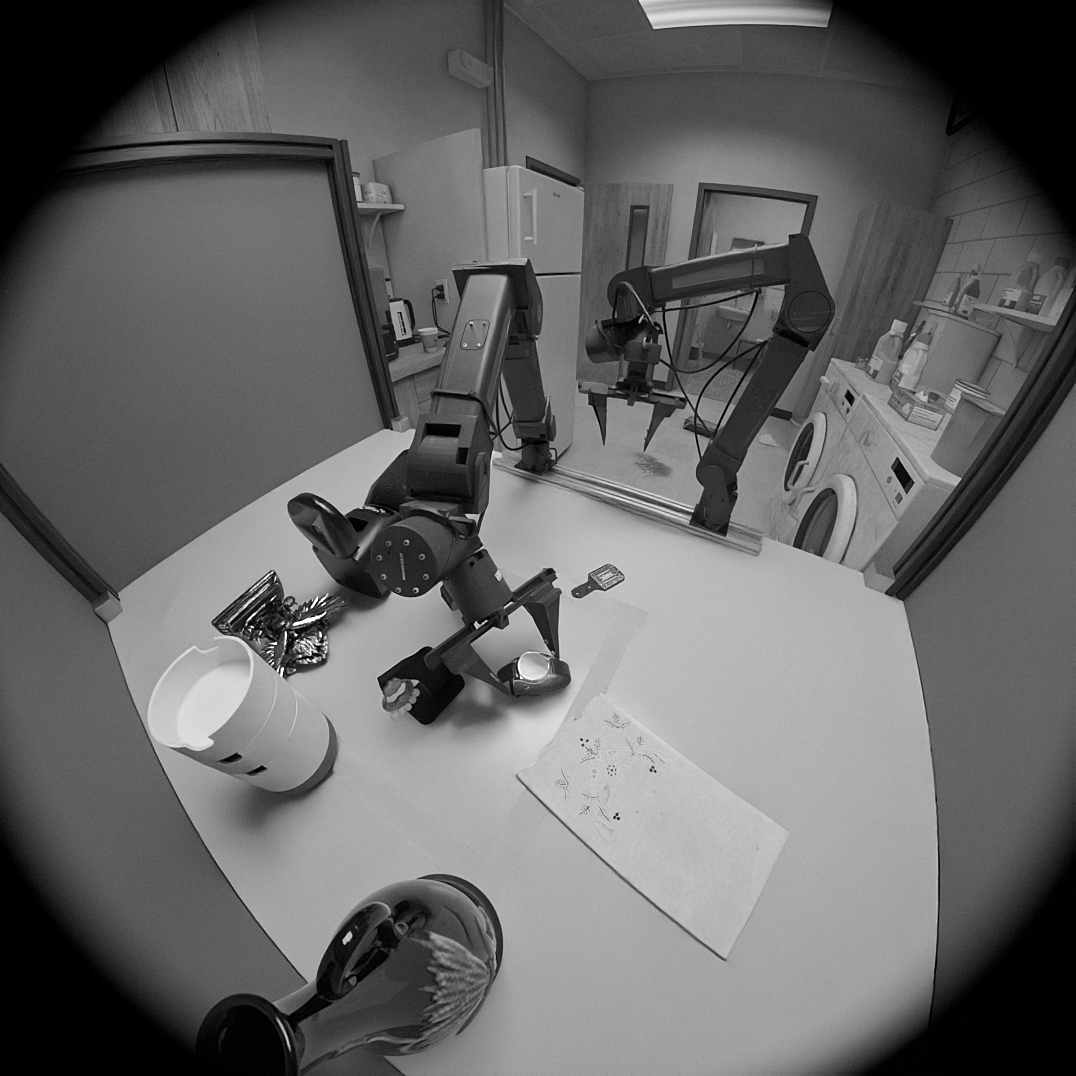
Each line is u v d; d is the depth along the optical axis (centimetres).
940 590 40.8
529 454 71.3
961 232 128.7
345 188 56.3
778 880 24.9
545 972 21.0
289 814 29.1
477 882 26.3
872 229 167.0
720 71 171.2
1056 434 24.1
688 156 226.8
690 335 374.8
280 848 26.5
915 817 26.5
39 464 33.4
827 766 32.3
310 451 79.6
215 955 14.7
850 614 48.1
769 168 205.9
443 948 14.5
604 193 261.6
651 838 28.4
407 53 102.3
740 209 368.1
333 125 99.5
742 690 40.2
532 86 171.3
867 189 180.1
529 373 49.9
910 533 68.2
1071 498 21.4
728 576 54.6
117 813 18.4
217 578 53.2
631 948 22.2
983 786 22.3
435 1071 15.0
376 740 35.8
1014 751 20.6
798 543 130.5
